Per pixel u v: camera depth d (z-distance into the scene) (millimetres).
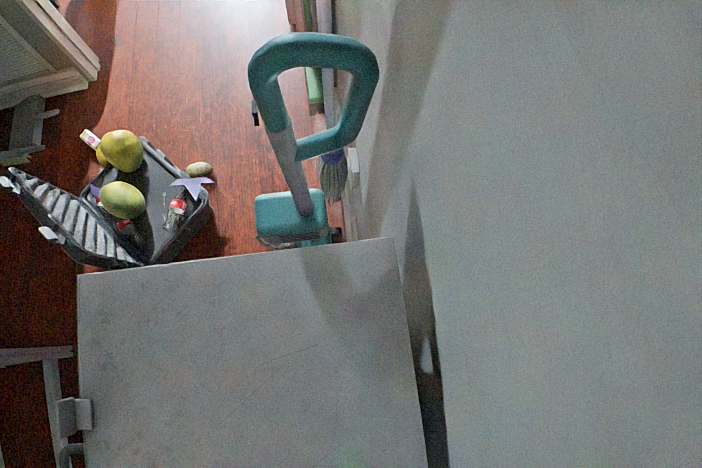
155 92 1518
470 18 180
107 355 331
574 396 132
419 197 338
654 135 84
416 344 439
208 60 1548
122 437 316
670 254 84
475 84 187
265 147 1463
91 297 342
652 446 92
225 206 1413
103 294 343
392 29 356
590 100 106
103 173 1305
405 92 340
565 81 116
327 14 565
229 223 1399
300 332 336
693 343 78
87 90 1525
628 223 98
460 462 299
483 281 212
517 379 180
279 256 350
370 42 497
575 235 123
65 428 298
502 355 196
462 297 252
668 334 86
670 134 79
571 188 122
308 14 990
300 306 341
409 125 342
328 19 576
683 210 78
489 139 181
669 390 86
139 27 1592
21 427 1237
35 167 1452
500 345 197
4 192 1430
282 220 718
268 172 1441
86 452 313
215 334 336
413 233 382
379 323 338
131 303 341
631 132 92
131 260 1188
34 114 1502
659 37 76
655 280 90
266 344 334
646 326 94
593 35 99
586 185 114
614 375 109
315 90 1191
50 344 1304
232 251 1377
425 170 306
